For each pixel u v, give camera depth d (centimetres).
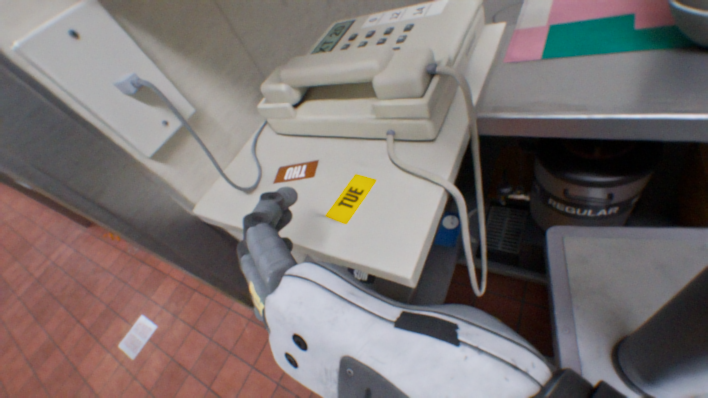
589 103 40.9
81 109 25.6
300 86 30.7
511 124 45.6
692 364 16.2
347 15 53.1
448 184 23.3
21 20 22.2
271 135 38.2
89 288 204.2
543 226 77.0
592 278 28.5
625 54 43.8
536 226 80.7
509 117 44.9
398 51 26.2
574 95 42.7
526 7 60.1
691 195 76.7
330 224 25.8
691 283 15.0
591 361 25.0
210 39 33.8
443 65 25.7
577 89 43.1
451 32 29.2
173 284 176.8
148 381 143.0
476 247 101.6
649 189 92.9
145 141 28.6
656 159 55.3
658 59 41.2
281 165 33.5
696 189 73.7
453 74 23.9
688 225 77.7
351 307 11.1
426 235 21.9
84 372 160.9
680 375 17.7
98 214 27.4
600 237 30.4
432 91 24.2
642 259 28.0
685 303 15.1
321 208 27.3
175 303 167.1
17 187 219.7
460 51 29.1
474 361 9.0
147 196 29.6
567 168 60.0
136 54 27.0
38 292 224.1
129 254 211.2
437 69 24.2
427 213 22.9
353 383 10.7
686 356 16.2
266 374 124.5
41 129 22.9
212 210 33.1
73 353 172.4
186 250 33.7
